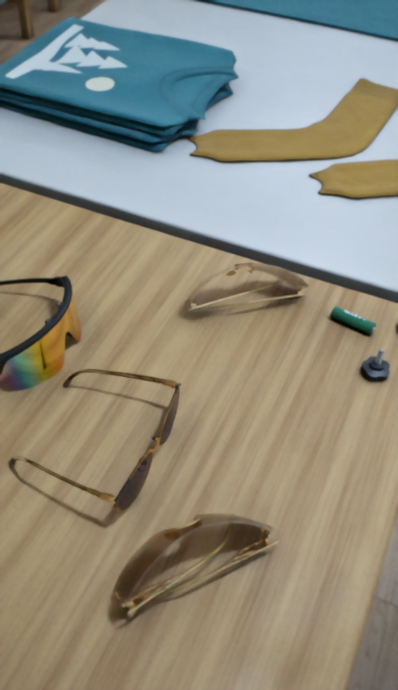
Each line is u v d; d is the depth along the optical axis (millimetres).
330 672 523
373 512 618
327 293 814
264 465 649
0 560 580
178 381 717
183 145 1029
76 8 3259
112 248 863
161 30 1303
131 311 787
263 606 558
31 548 588
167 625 546
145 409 691
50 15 3198
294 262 857
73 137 1038
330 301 804
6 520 605
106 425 677
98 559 582
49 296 801
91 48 1161
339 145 1028
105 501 620
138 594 549
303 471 645
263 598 562
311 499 625
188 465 647
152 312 786
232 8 1382
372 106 1111
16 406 691
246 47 1260
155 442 641
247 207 927
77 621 546
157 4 1389
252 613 554
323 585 571
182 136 1046
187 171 983
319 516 614
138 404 695
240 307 795
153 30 1303
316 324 778
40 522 604
